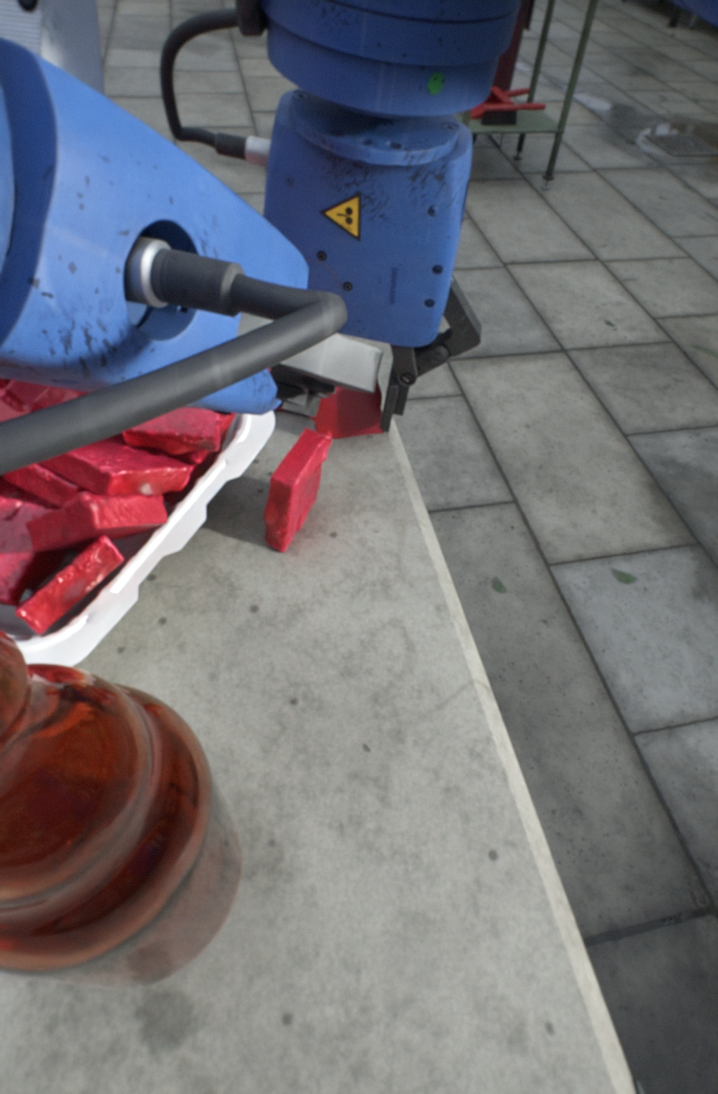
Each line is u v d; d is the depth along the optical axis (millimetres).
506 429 1674
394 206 266
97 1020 210
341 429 402
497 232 2458
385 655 307
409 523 364
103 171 92
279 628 313
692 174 2999
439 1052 210
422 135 250
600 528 1460
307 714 285
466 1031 214
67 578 261
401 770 271
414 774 270
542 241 2429
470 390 1778
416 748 277
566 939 235
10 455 71
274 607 321
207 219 116
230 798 259
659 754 1112
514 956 229
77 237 92
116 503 257
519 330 2000
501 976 225
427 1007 218
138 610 315
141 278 102
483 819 259
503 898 241
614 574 1373
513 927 235
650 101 3755
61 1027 208
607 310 2115
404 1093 203
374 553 348
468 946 230
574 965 229
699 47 4770
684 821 1040
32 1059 203
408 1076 206
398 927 233
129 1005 213
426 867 246
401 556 348
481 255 2322
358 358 163
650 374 1882
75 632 270
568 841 1009
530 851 252
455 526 1437
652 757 1108
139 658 298
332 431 401
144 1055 205
